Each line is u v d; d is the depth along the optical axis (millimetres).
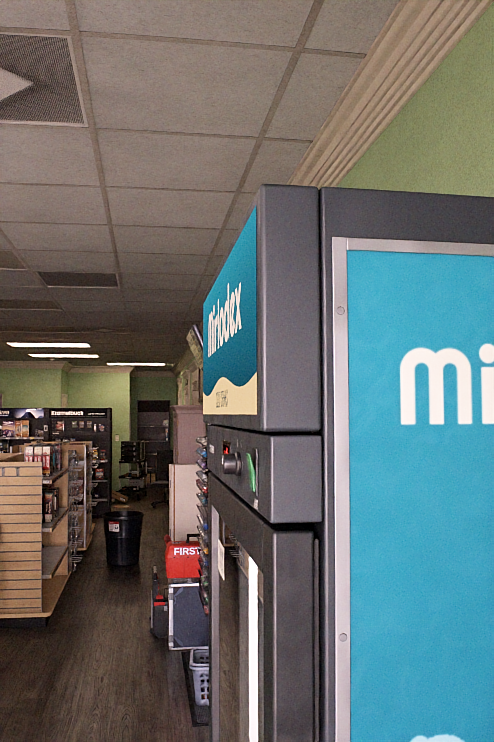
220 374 916
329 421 605
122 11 1623
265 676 620
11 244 3893
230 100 2110
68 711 3738
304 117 2235
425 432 619
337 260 614
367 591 601
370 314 617
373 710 595
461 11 1451
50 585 6091
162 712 3741
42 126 2284
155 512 11539
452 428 623
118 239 3817
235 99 2104
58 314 6678
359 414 610
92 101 2109
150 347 10042
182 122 2273
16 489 5292
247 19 1663
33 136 2372
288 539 595
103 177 2798
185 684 4144
